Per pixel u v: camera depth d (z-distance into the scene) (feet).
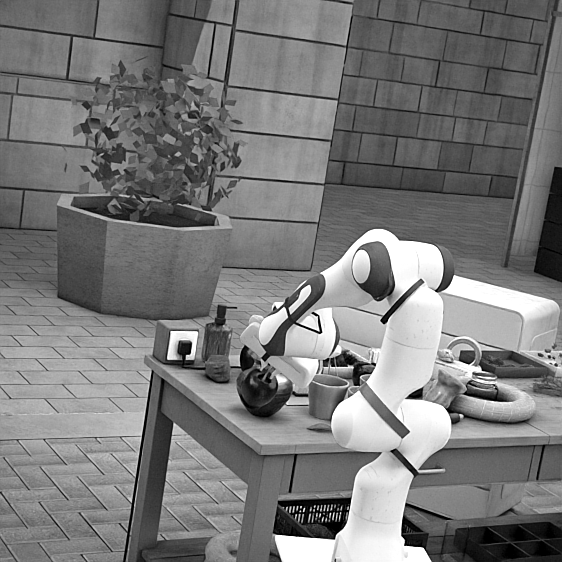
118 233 23.824
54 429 17.717
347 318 17.040
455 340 13.361
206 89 25.664
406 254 8.523
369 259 8.454
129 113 23.738
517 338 15.841
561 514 15.348
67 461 16.611
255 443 10.379
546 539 14.031
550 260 35.773
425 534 13.143
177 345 12.072
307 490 10.752
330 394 11.104
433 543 13.867
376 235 8.872
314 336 9.562
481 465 11.594
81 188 25.419
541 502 17.813
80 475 16.233
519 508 17.449
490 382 12.231
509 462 11.746
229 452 11.050
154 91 24.257
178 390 11.665
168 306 24.386
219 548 12.059
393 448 8.669
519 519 14.971
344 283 9.042
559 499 18.048
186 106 24.650
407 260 8.508
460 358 13.952
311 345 9.565
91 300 24.412
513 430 11.730
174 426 18.605
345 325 17.066
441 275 8.655
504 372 13.512
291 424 10.915
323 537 13.287
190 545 12.860
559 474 12.082
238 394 10.996
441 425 8.736
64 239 24.585
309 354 9.617
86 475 16.270
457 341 13.358
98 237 23.966
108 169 24.079
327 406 11.146
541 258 36.097
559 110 36.051
